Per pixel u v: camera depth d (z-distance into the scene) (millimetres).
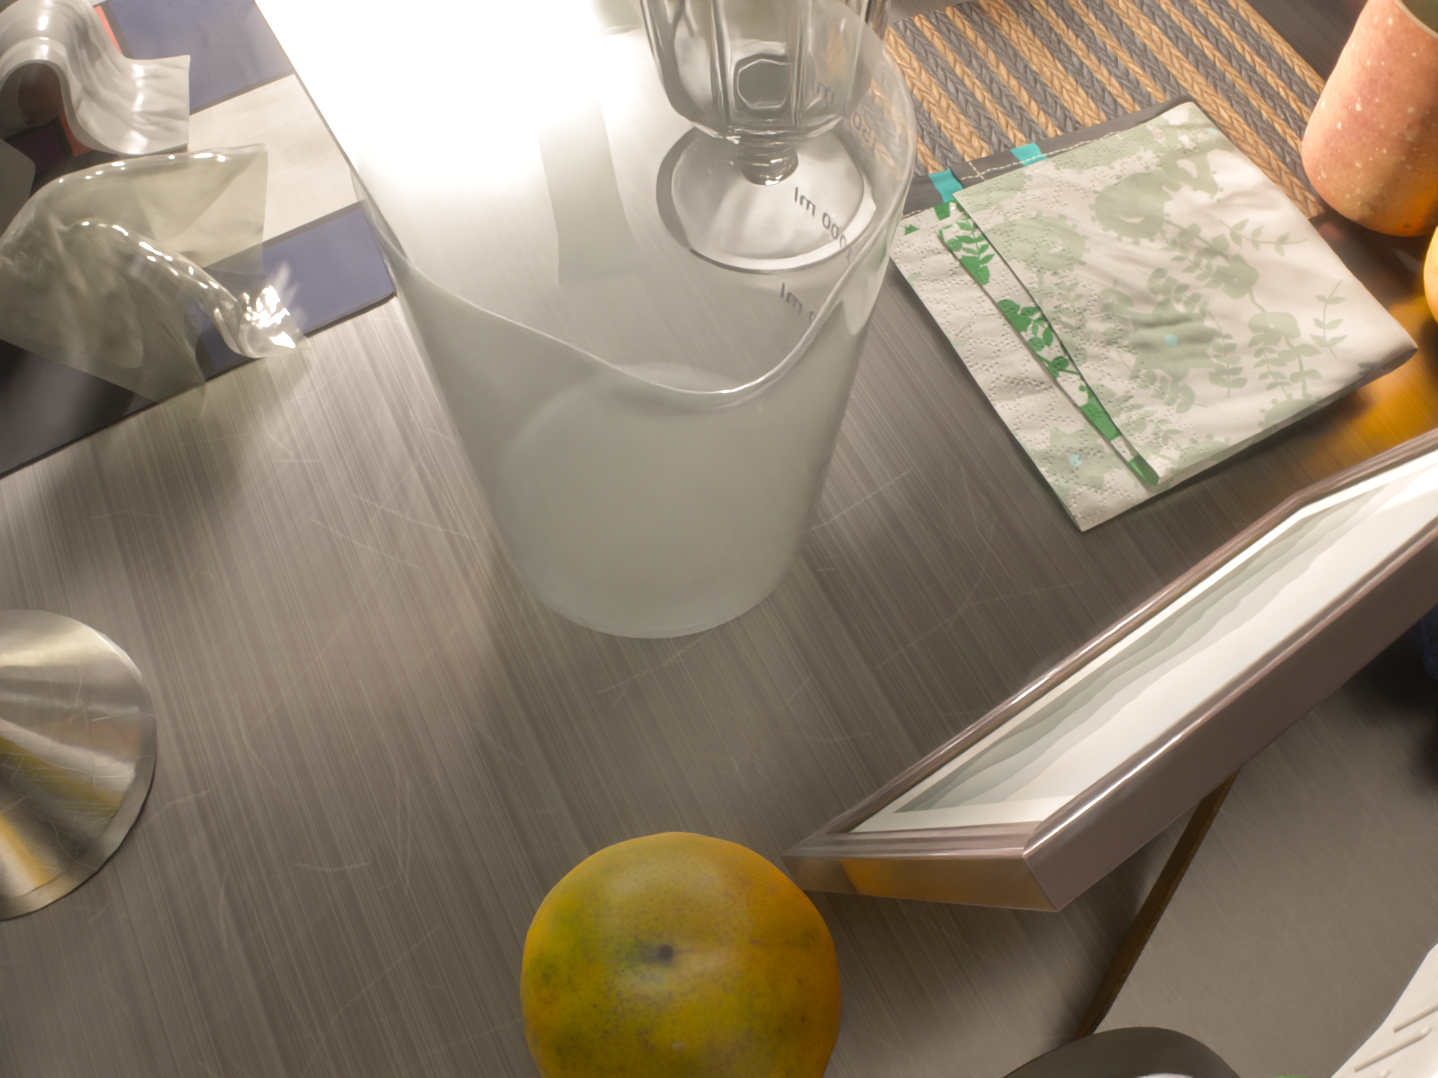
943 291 474
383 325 475
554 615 419
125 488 440
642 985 300
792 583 425
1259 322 467
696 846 330
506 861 380
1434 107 431
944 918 372
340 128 524
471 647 413
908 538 433
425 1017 357
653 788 391
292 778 391
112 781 375
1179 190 494
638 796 390
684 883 317
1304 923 371
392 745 397
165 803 386
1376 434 456
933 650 414
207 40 550
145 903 371
